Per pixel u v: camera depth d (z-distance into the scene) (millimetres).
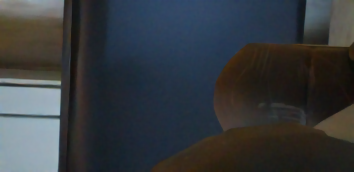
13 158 756
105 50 224
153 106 232
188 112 236
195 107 236
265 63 156
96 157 228
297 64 154
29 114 759
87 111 227
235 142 76
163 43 230
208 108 238
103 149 228
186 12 231
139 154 232
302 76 153
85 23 224
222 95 159
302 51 156
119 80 227
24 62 794
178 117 235
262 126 80
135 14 226
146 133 232
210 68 236
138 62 228
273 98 154
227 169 72
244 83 156
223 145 77
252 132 78
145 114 231
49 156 758
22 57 793
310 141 75
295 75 154
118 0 223
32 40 791
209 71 236
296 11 243
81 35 225
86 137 228
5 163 756
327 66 153
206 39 234
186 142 237
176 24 230
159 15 228
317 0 804
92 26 223
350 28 613
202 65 235
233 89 157
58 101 751
